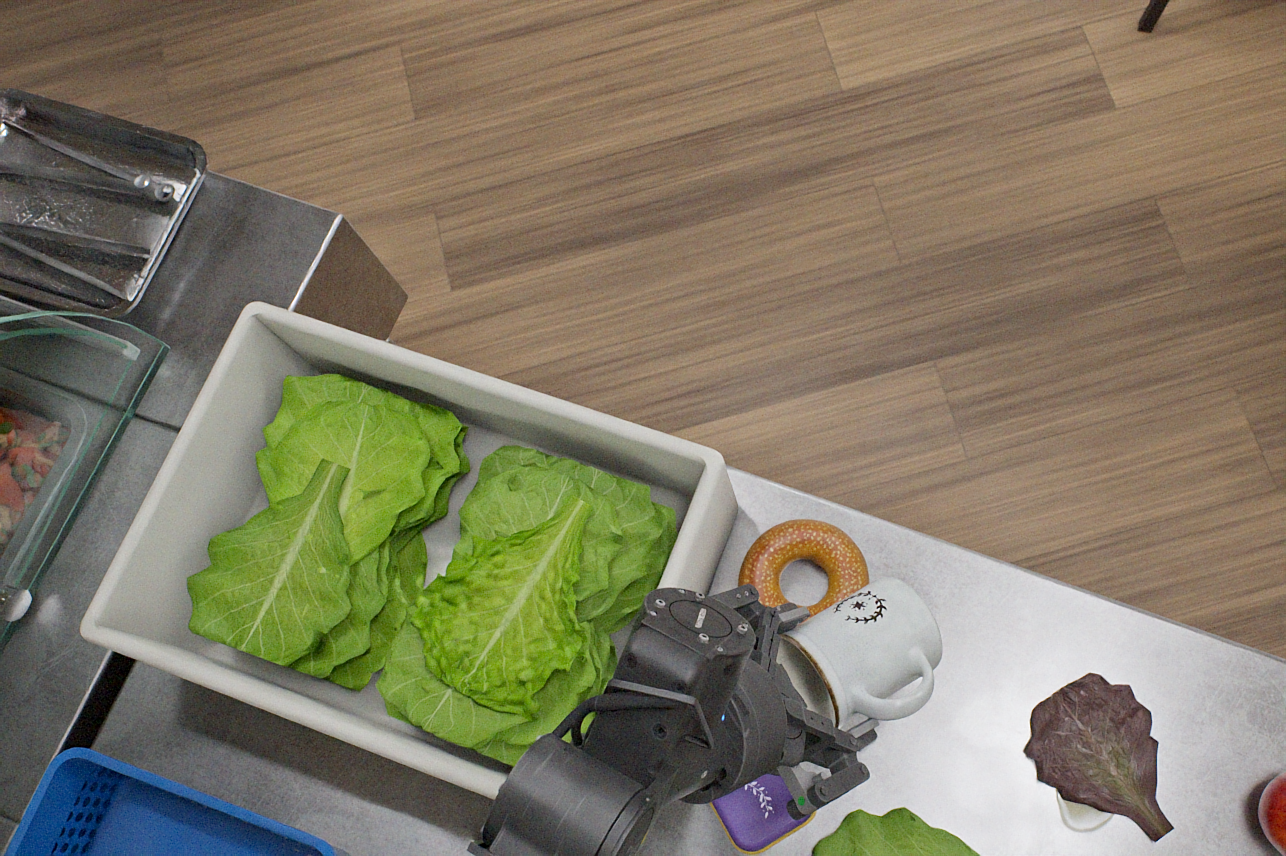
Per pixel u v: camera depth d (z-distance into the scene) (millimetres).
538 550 856
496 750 834
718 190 1993
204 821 897
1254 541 1756
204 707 926
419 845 883
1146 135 1966
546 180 2022
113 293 1023
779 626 722
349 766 904
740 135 2021
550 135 2048
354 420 901
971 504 1804
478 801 890
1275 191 1919
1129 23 2031
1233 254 1893
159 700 930
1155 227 1916
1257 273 1880
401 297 1193
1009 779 867
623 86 2067
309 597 862
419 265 1992
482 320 1954
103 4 2200
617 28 2103
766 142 2013
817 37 2068
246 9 2173
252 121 2100
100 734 925
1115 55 2014
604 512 860
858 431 1851
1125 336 1865
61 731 928
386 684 839
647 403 1890
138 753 919
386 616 884
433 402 941
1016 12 2053
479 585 839
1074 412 1835
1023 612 902
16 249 1043
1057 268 1907
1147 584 1749
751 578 889
